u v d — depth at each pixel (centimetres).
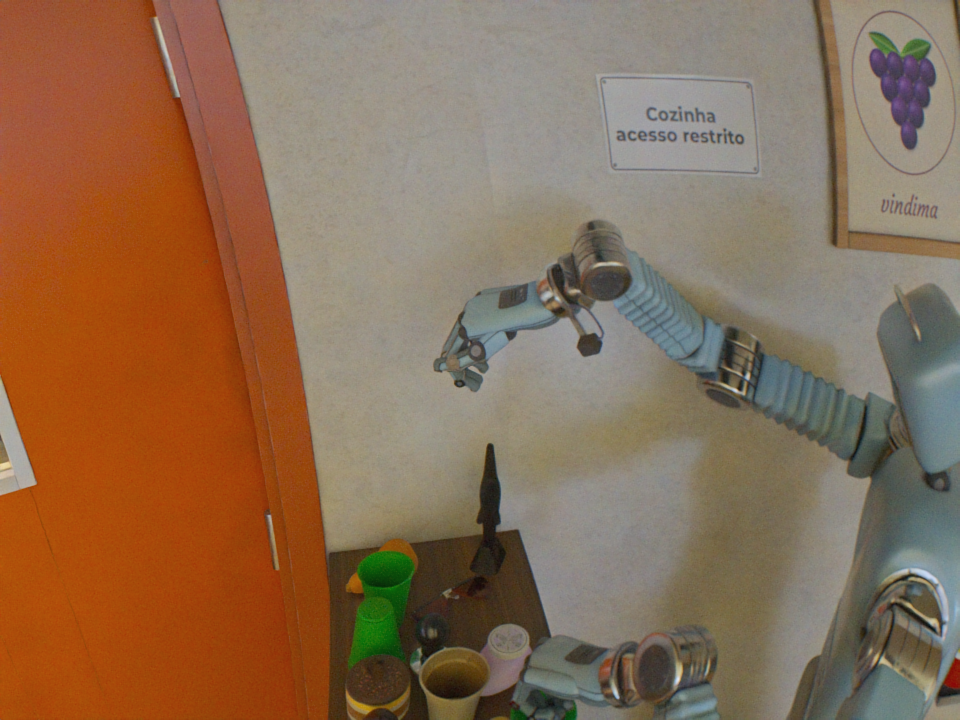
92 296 112.1
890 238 53.7
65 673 140.5
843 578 78.9
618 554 105.1
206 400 120.8
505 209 91.1
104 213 107.2
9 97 99.0
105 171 104.8
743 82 61.3
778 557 86.7
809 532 81.3
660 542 99.7
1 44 95.8
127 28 96.5
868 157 52.0
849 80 49.0
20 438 119.4
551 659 64.8
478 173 90.3
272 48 90.3
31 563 129.6
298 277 105.2
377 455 115.2
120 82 99.7
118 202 106.8
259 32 89.7
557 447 103.5
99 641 138.1
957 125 37.2
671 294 67.5
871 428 51.5
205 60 92.3
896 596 36.1
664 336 69.3
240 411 122.2
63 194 105.5
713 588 96.7
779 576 87.6
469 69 83.7
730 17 57.9
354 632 98.7
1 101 99.2
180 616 137.8
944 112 38.3
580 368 95.8
